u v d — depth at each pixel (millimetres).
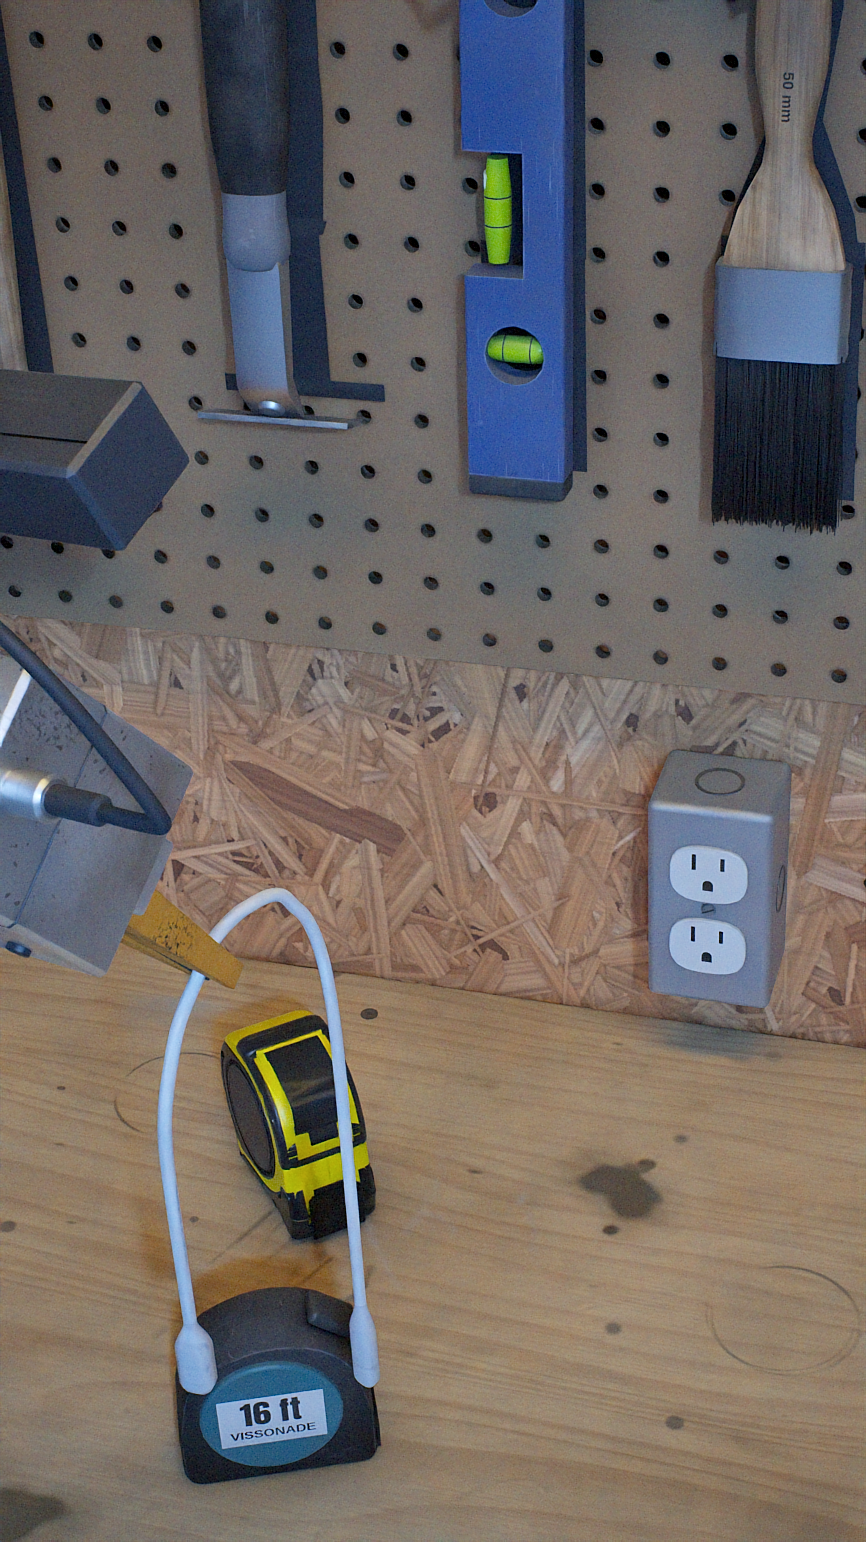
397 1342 966
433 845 1127
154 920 613
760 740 1042
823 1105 1076
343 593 1034
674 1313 972
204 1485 908
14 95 952
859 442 926
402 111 935
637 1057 1112
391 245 939
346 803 1129
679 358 929
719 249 900
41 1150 1077
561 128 866
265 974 1182
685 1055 1111
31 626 1127
